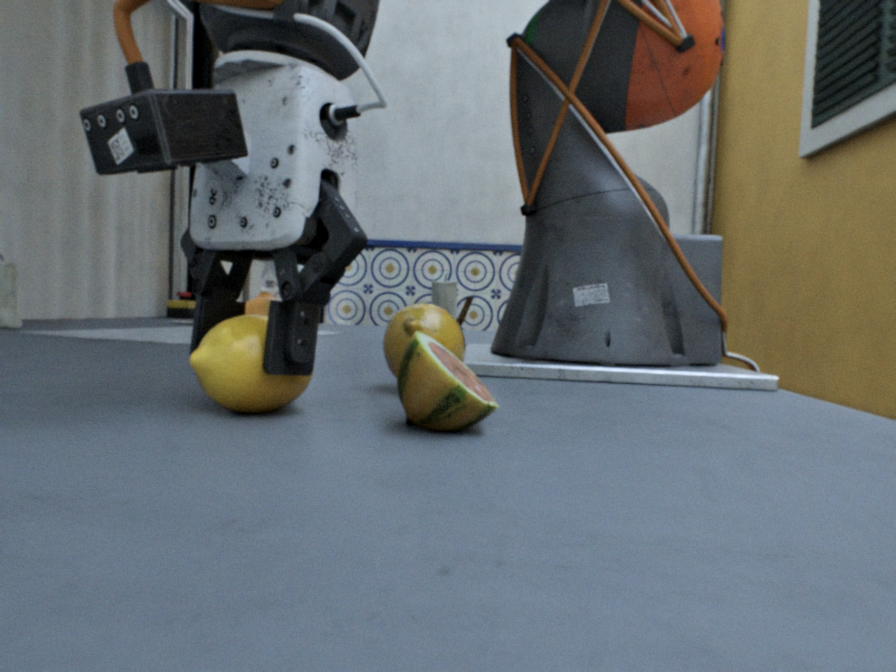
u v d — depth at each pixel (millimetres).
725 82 3604
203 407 362
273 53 318
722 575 156
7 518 174
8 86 1249
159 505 190
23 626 119
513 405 420
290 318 323
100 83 1523
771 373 2844
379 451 272
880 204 2093
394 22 3834
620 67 640
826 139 2395
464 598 138
